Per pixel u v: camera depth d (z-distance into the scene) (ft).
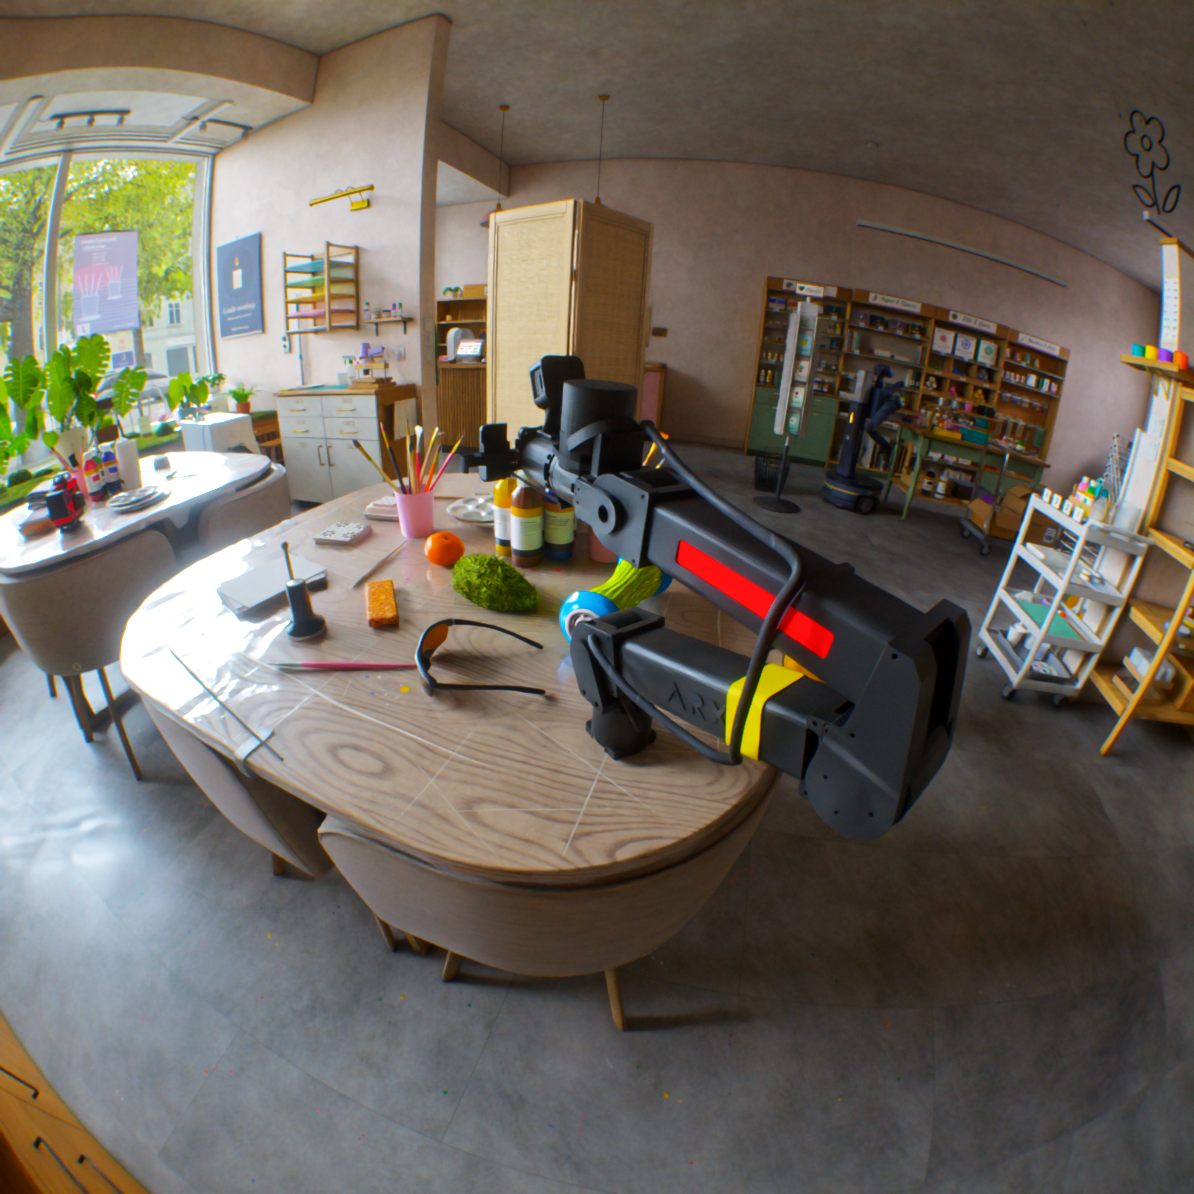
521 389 6.638
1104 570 4.866
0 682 4.077
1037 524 9.793
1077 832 3.428
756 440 17.967
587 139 13.719
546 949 1.464
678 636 1.332
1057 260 11.956
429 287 9.292
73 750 3.624
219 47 4.135
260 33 4.696
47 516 2.974
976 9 2.644
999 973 2.403
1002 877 3.200
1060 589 4.553
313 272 9.288
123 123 4.217
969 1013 2.188
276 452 11.562
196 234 9.457
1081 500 4.913
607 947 1.521
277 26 4.688
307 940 2.730
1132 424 13.334
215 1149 1.063
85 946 1.953
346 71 6.788
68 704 4.183
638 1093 2.065
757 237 15.655
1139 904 2.380
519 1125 1.841
